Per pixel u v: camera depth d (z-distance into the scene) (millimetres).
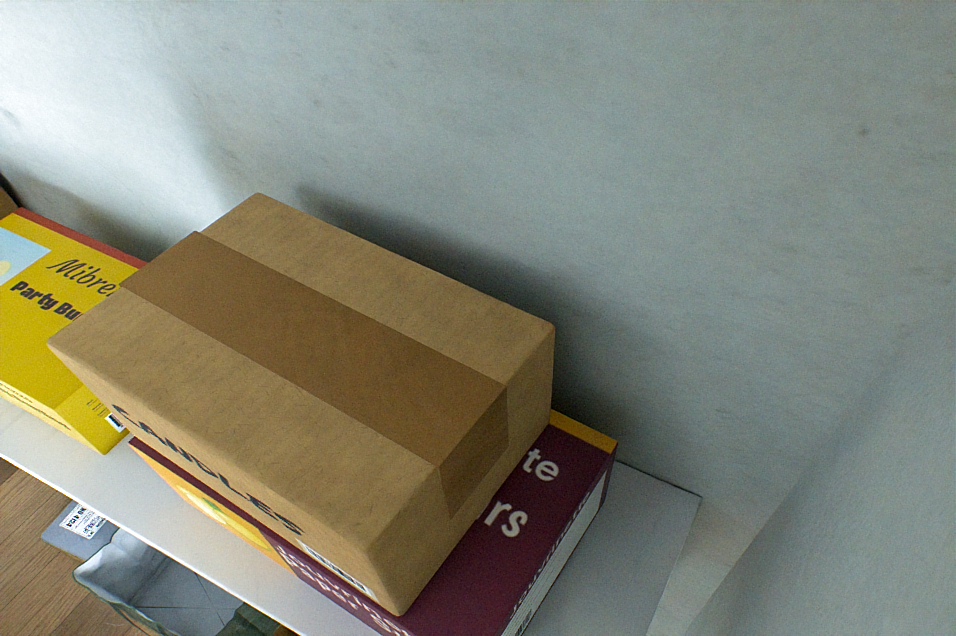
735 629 391
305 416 303
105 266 537
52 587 2173
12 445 517
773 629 295
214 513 435
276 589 440
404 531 286
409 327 333
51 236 562
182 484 413
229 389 313
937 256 255
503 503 378
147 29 378
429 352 322
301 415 303
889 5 203
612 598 429
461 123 318
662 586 433
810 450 376
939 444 191
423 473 283
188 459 351
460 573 354
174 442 333
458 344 325
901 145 231
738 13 224
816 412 351
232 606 2109
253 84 370
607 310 369
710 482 452
